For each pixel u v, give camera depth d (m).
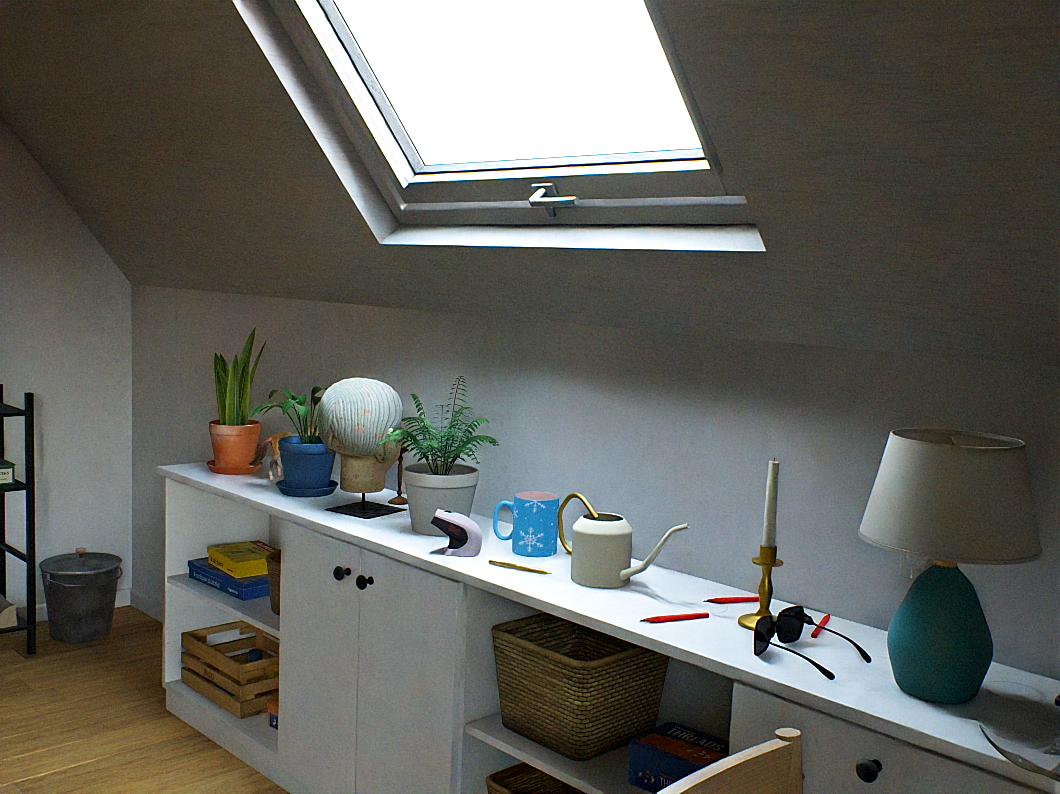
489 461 2.726
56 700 3.333
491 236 2.521
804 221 1.858
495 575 2.205
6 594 3.950
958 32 1.465
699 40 1.734
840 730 1.618
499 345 2.677
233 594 3.060
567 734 2.119
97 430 4.104
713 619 1.979
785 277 1.976
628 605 2.042
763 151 1.808
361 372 3.097
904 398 1.929
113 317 4.098
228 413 3.115
